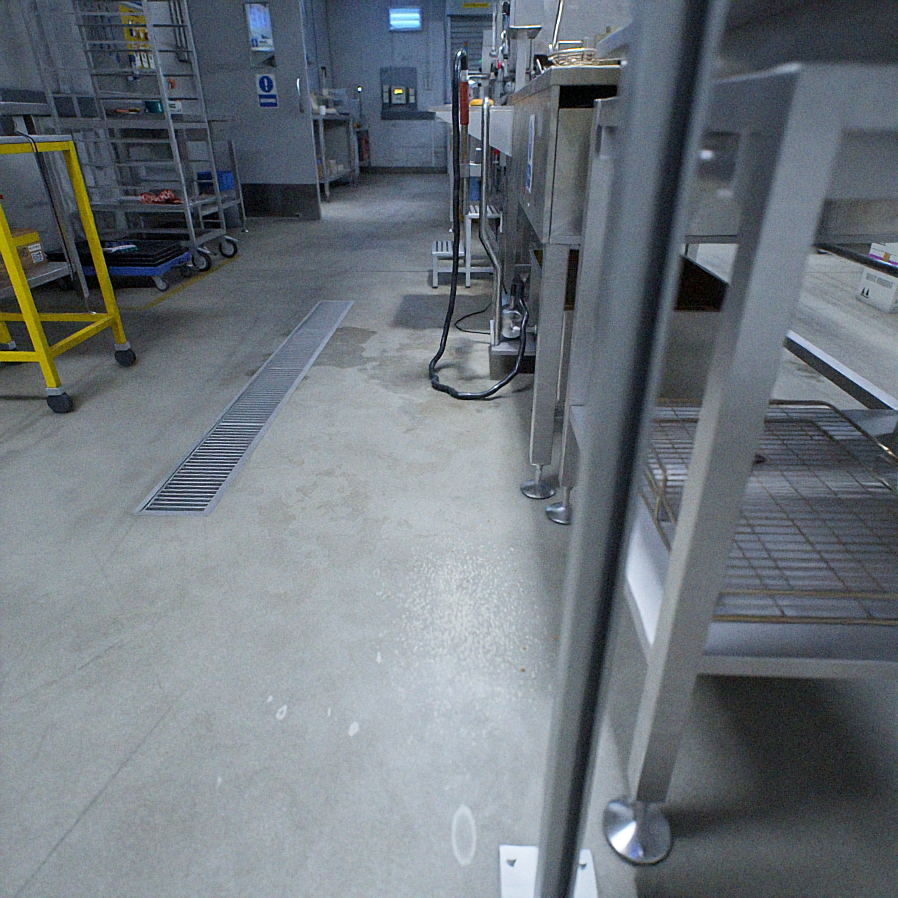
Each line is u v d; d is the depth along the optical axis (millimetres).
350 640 1133
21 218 3407
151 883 778
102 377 2304
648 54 319
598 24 2892
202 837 826
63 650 1117
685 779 895
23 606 1219
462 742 948
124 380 2277
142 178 4620
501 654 1102
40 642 1135
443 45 10286
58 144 1994
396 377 2299
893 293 2981
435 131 10884
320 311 3111
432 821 842
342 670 1072
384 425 1935
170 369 2377
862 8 488
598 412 415
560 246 1280
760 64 658
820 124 418
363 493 1581
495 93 5257
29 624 1176
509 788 883
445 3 10021
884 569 845
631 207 354
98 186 3714
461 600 1226
